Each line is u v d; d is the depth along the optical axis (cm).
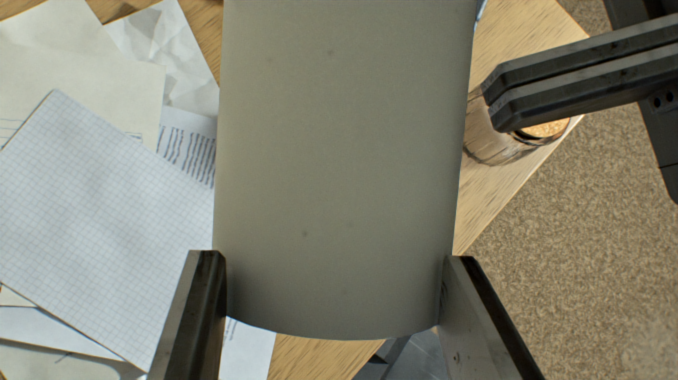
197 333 10.1
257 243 12.6
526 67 14.7
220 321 12.1
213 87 45.2
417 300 13.0
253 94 12.4
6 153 40.6
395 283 12.6
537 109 14.6
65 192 41.0
